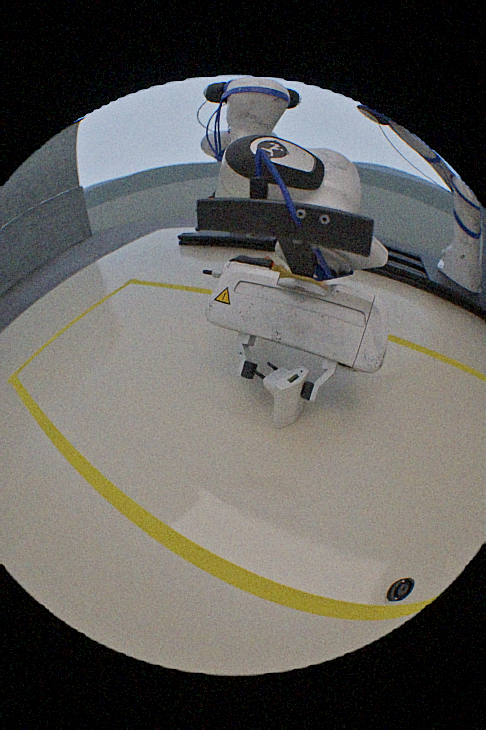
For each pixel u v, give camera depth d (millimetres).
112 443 296
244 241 725
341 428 286
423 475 221
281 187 131
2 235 3990
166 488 252
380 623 103
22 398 366
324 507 223
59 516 219
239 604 159
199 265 668
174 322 471
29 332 551
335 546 191
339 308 244
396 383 323
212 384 353
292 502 232
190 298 532
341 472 247
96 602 145
